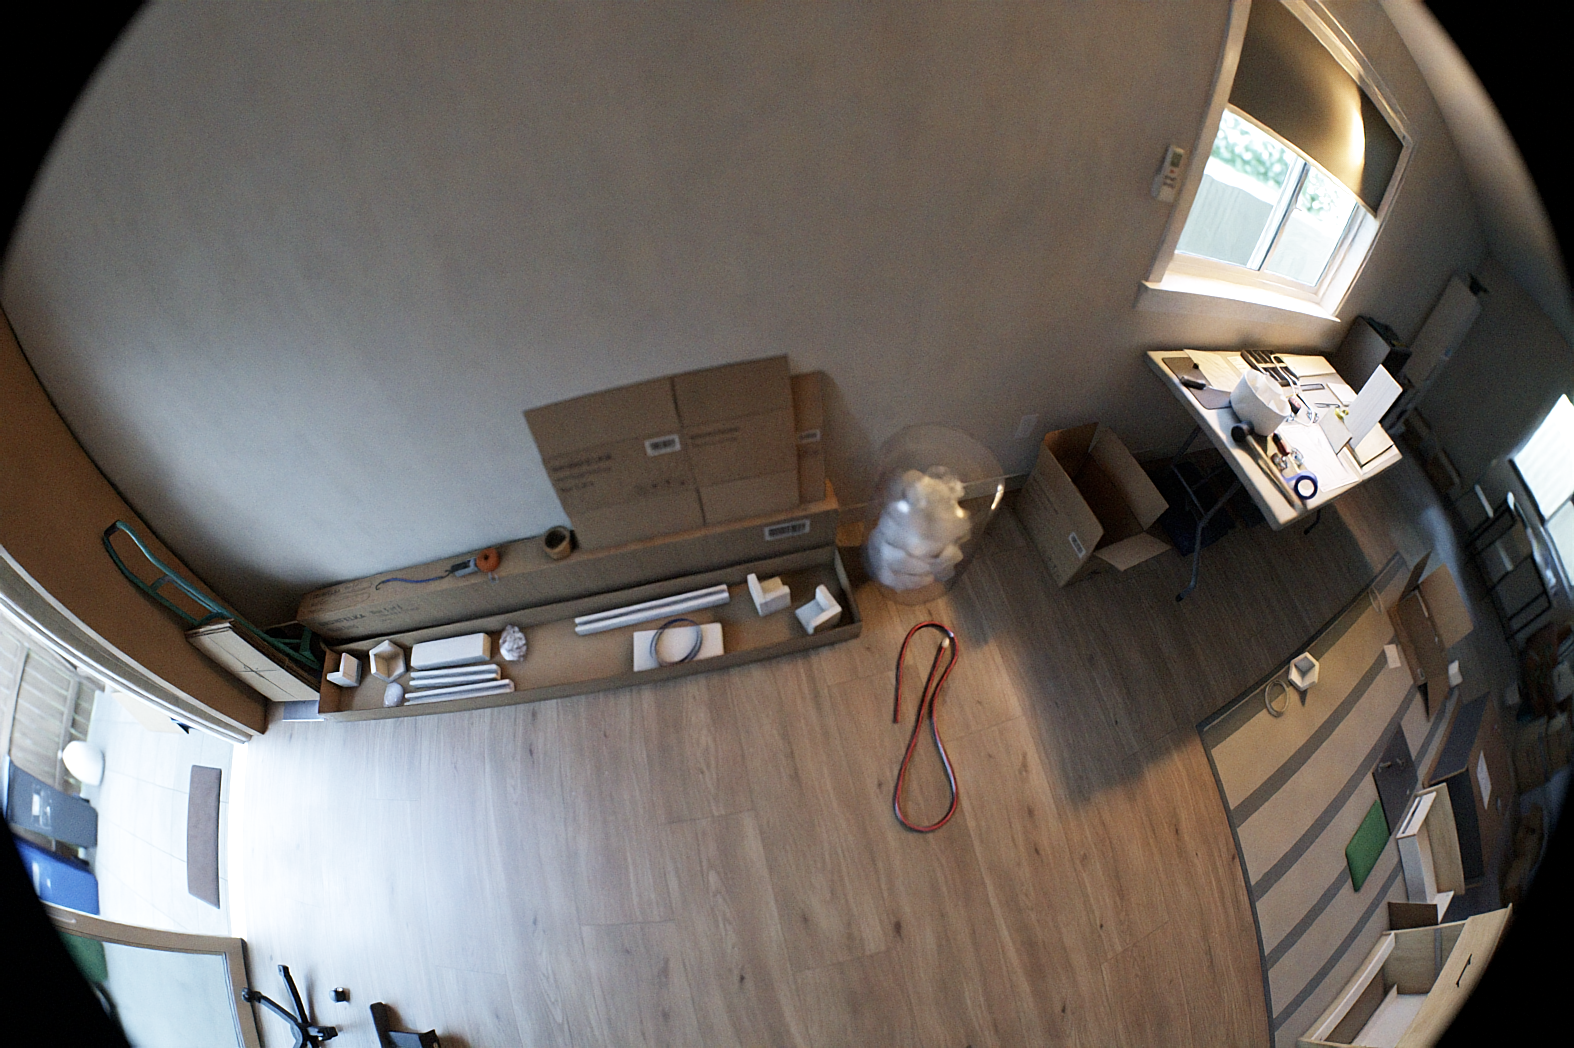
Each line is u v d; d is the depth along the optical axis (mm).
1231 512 1804
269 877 926
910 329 1164
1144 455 1933
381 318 764
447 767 1322
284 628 1521
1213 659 1417
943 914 1077
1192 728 1286
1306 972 579
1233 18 365
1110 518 1624
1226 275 1184
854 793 1304
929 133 739
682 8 480
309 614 1305
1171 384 1238
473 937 999
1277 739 1178
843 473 1602
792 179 794
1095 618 1567
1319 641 1362
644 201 769
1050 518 1608
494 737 1396
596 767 1356
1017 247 990
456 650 1505
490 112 535
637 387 1125
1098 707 1383
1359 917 592
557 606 1555
